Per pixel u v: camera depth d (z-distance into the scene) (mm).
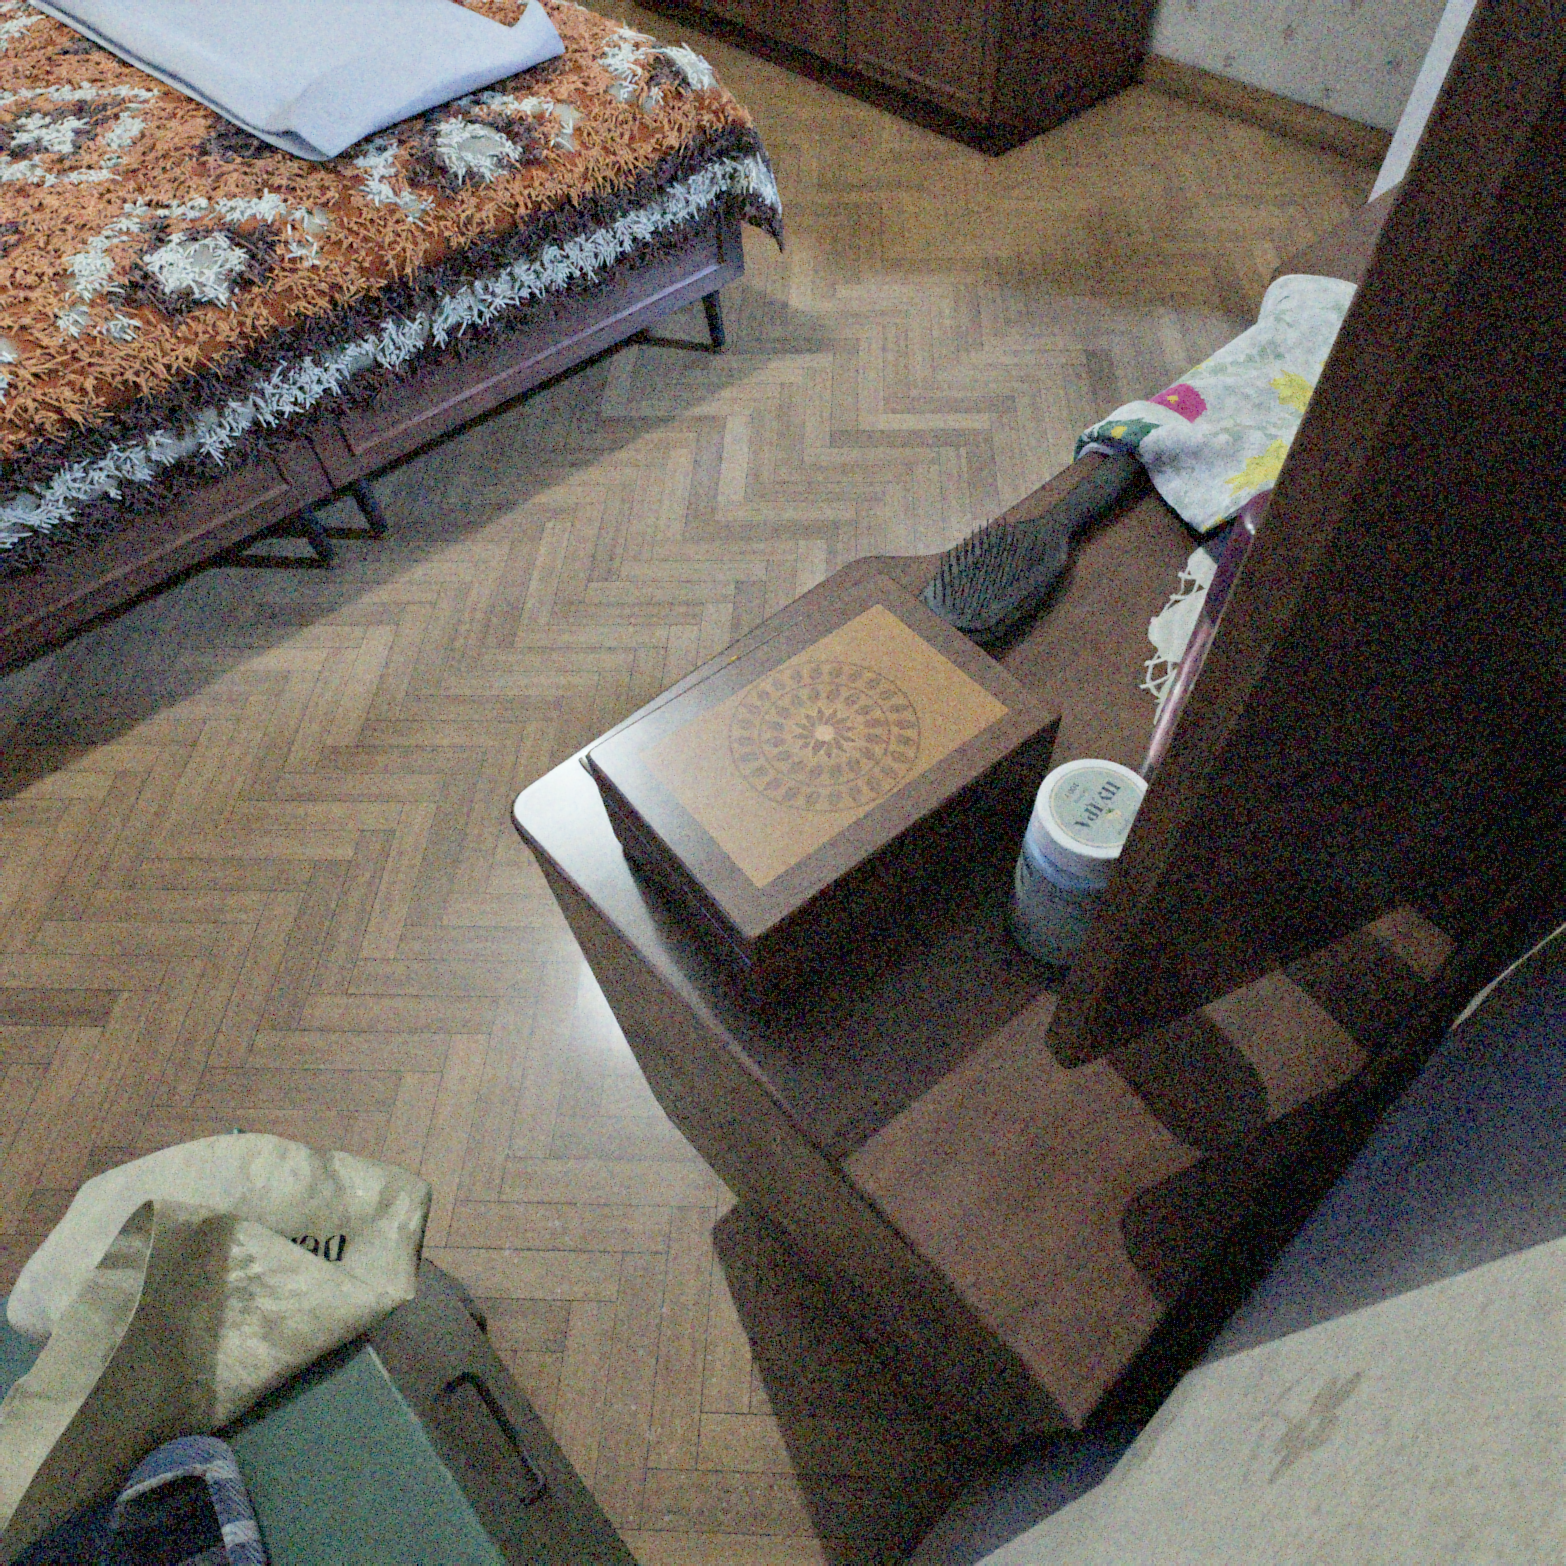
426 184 1507
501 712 1578
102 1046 1293
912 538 1764
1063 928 498
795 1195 676
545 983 1322
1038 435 1907
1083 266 2223
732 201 1816
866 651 547
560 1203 1169
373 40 1719
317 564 1778
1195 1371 435
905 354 2064
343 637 1678
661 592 1711
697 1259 1131
